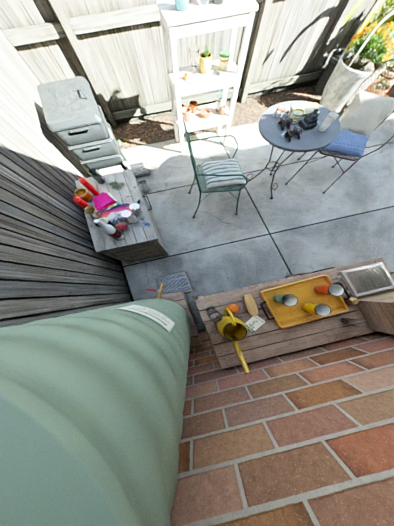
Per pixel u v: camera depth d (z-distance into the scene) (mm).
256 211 1803
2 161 794
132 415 168
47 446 107
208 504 311
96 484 105
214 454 401
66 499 99
